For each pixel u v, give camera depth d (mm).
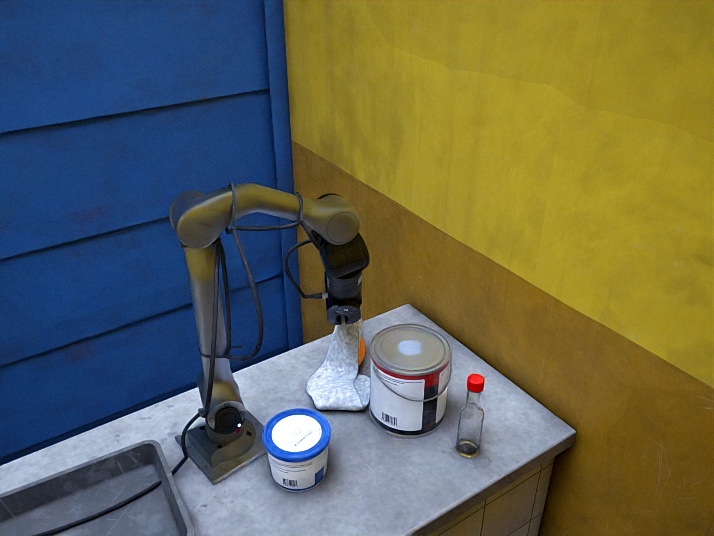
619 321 1046
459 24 1156
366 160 1554
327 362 1346
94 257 1736
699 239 888
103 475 1086
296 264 2083
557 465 1283
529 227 1155
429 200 1385
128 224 1740
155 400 2083
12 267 1626
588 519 1252
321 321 2066
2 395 1771
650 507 1108
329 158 1707
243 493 1075
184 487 1087
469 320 1389
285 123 1833
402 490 1079
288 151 1879
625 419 1096
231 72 1708
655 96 882
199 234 907
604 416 1135
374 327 1479
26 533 1008
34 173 1550
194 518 1033
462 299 1388
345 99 1554
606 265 1035
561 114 1023
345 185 1676
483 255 1285
